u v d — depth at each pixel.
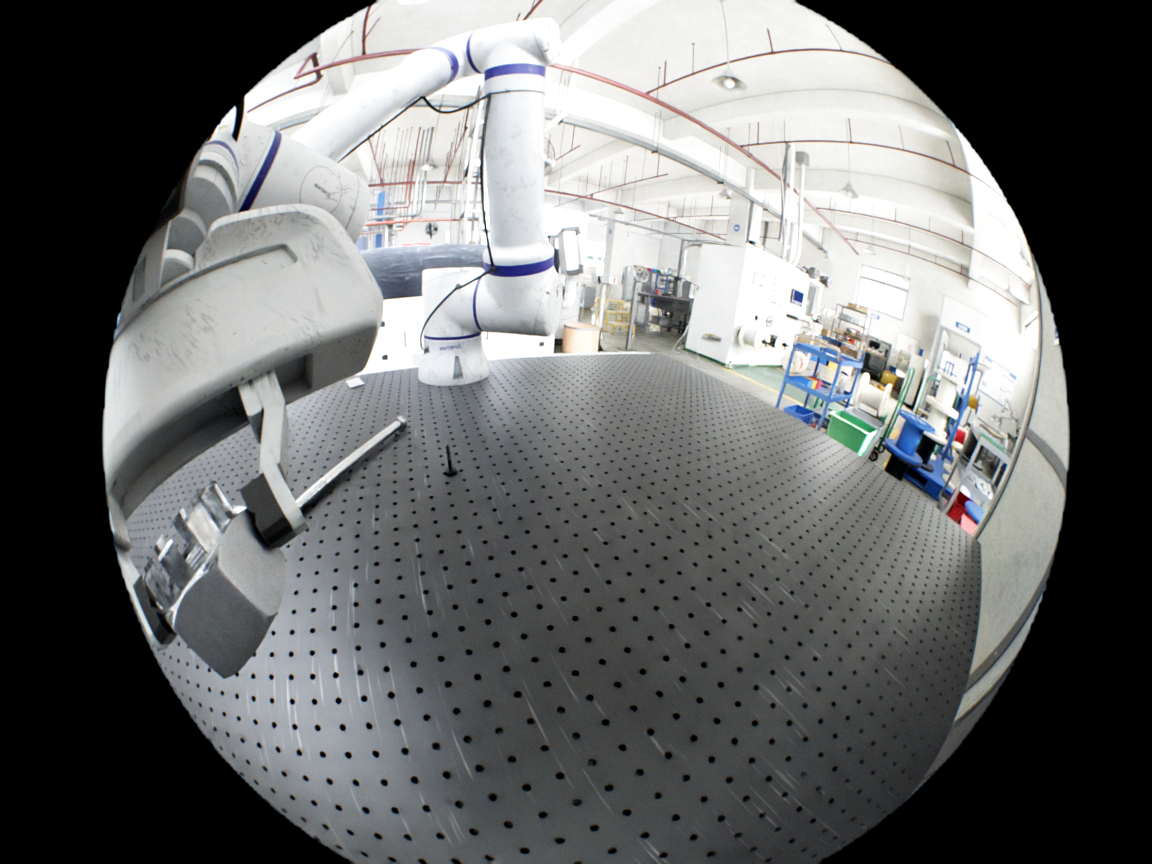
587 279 9.030
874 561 0.329
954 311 3.231
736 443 0.626
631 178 8.408
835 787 0.090
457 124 4.495
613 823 0.107
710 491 0.470
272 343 0.064
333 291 0.083
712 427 0.683
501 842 0.084
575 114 3.673
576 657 0.235
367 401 0.637
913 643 0.195
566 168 7.707
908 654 0.186
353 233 0.184
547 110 3.535
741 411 0.799
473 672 0.209
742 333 4.181
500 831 0.093
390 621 0.231
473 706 0.182
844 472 0.559
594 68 2.692
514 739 0.164
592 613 0.277
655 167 7.065
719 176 5.587
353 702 0.153
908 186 2.538
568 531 0.374
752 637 0.252
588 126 3.644
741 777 0.130
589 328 3.758
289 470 0.383
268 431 0.063
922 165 1.698
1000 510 0.343
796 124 2.879
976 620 0.169
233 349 0.053
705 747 0.160
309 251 0.079
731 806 0.108
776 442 0.653
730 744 0.159
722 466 0.539
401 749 0.133
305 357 0.085
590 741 0.169
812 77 1.465
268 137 0.060
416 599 0.260
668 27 1.457
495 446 0.526
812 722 0.159
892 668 0.179
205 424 0.056
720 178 5.122
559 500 0.423
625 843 0.090
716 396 0.882
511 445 0.534
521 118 0.376
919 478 2.050
